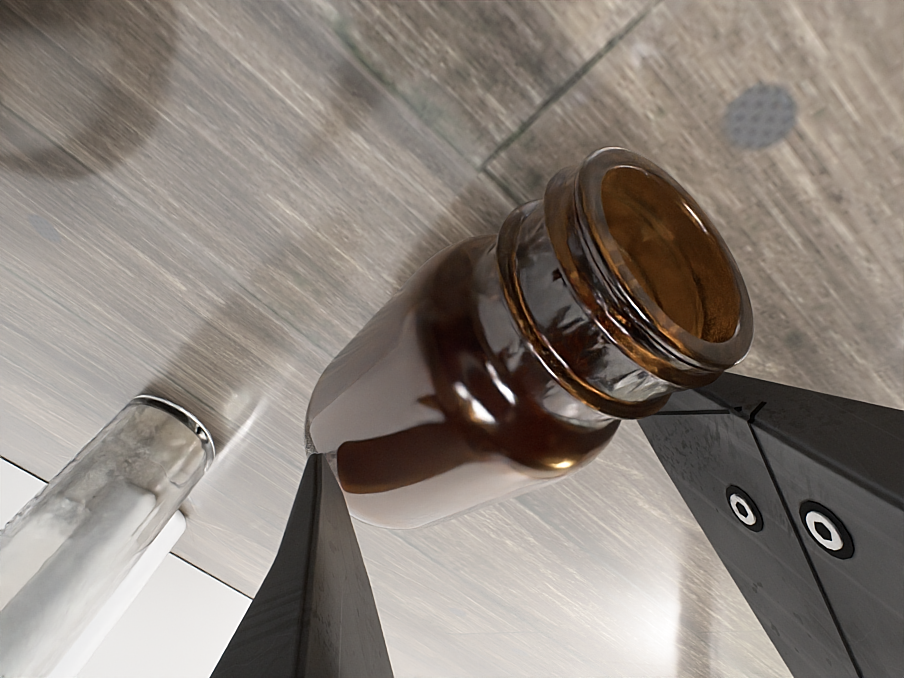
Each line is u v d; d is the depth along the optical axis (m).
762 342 0.112
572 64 0.087
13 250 0.182
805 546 0.079
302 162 0.118
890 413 0.073
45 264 0.182
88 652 0.282
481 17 0.086
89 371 0.232
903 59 0.073
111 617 0.291
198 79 0.112
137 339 0.198
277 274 0.147
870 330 0.102
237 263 0.149
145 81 0.116
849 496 0.066
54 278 0.187
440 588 0.278
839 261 0.095
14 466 0.383
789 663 0.096
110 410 0.255
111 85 0.120
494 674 0.363
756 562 0.093
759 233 0.096
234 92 0.111
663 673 0.261
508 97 0.094
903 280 0.094
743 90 0.082
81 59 0.118
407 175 0.112
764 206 0.093
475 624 0.301
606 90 0.088
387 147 0.109
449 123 0.101
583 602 0.233
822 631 0.083
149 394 0.228
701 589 0.192
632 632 0.239
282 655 0.066
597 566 0.205
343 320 0.151
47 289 0.194
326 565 0.084
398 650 0.403
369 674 0.086
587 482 0.168
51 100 0.129
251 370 0.187
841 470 0.067
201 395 0.213
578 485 0.171
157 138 0.127
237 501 0.286
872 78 0.076
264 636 0.069
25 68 0.125
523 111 0.095
